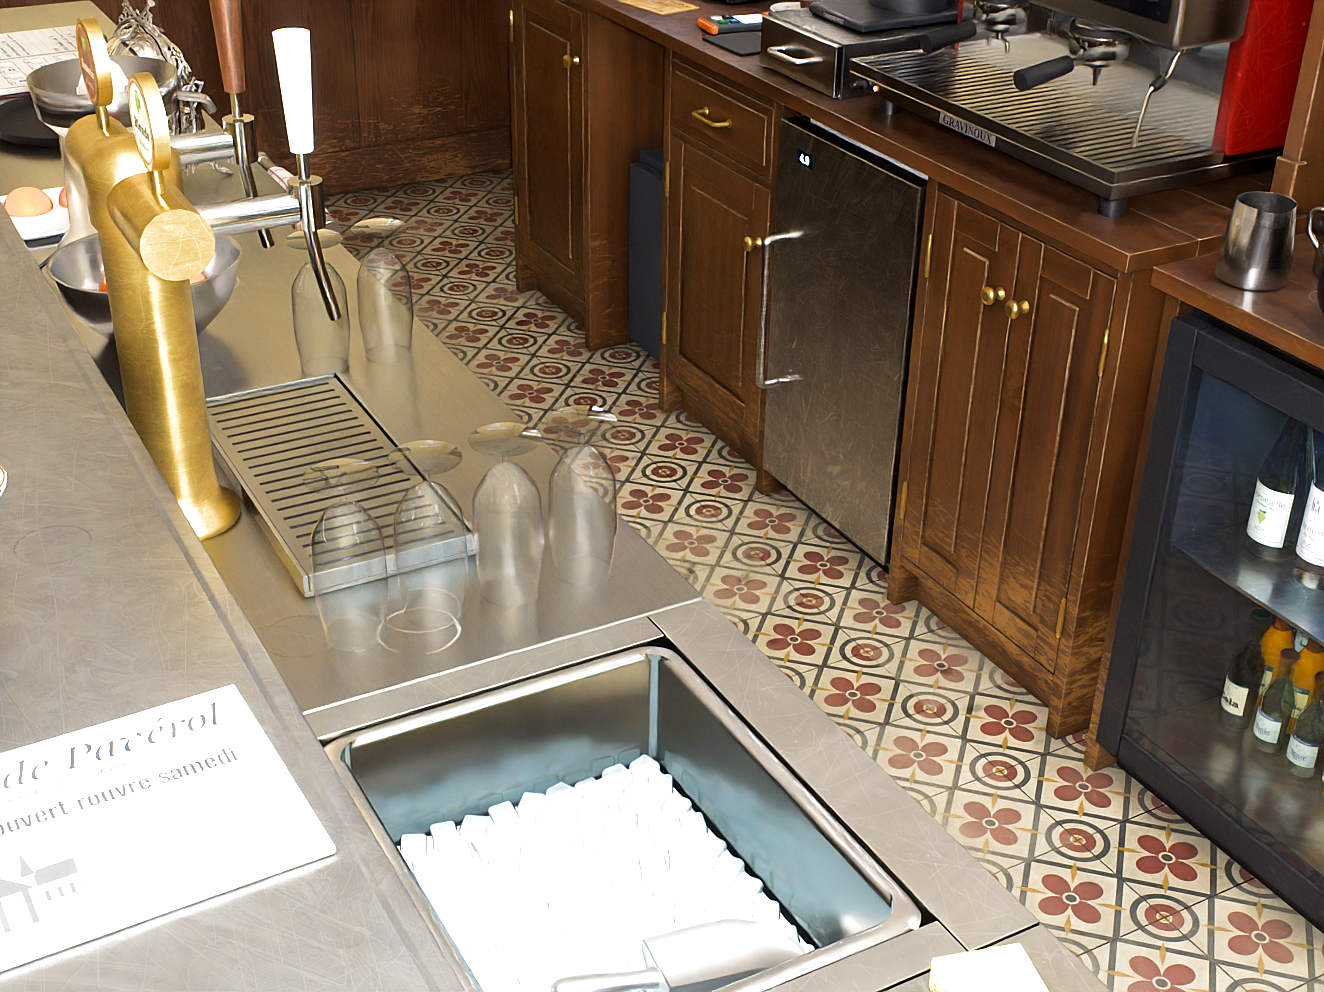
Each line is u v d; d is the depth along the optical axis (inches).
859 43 122.55
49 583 52.14
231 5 66.58
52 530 54.91
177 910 39.84
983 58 121.17
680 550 137.52
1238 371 92.67
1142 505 102.06
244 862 40.98
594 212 163.90
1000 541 116.68
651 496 145.23
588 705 62.68
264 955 38.62
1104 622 112.98
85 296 82.07
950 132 117.57
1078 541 109.20
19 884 40.18
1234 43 100.79
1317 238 100.52
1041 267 106.42
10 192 105.89
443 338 173.23
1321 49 98.56
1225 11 97.92
